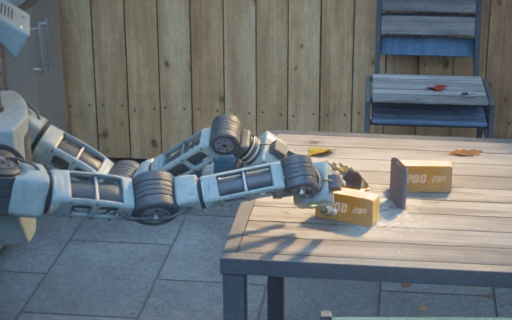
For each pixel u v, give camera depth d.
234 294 2.660
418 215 2.863
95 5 4.986
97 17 5.005
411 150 3.300
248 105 5.089
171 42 5.016
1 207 2.333
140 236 4.559
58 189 2.377
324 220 2.827
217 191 2.485
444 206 2.919
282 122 5.103
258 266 2.623
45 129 2.763
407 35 4.913
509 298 4.102
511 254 2.658
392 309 4.015
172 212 2.477
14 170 2.337
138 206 2.446
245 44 4.990
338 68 4.992
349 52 4.961
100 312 3.970
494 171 3.151
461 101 4.418
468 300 4.085
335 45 4.956
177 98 5.107
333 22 4.921
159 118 5.150
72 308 3.994
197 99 5.100
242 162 2.758
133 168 2.795
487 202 2.951
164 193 2.457
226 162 5.019
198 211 2.507
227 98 5.085
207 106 5.108
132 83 5.101
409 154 3.269
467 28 4.733
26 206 2.356
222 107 5.104
